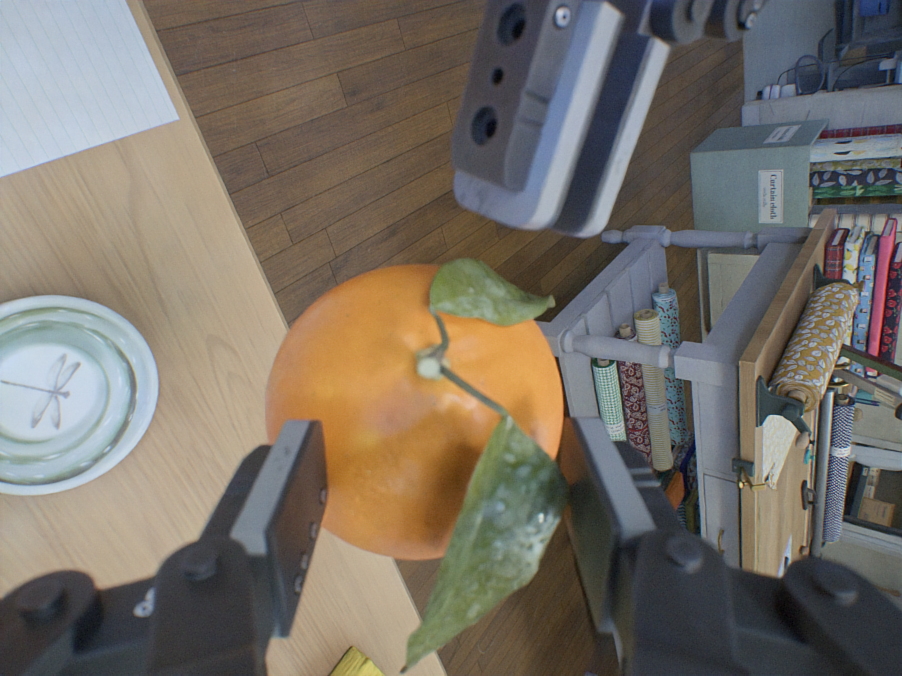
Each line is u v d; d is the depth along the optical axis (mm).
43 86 270
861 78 4528
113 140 296
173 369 336
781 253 2021
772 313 1583
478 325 133
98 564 318
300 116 1353
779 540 2065
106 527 319
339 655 469
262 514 90
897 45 5986
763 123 3827
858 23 5749
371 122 1514
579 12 91
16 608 72
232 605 73
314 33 1351
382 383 124
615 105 105
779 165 2994
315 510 115
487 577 119
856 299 1742
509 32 95
